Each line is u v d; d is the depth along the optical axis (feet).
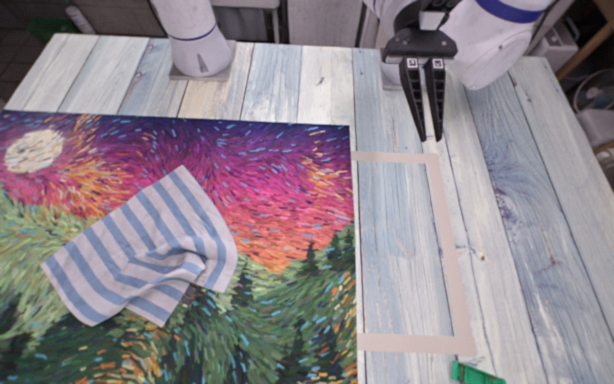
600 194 2.454
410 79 1.237
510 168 2.545
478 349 1.887
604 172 4.611
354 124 2.715
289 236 2.192
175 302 1.951
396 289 2.043
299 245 2.163
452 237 2.233
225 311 1.939
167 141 2.554
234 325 1.902
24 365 1.764
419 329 1.930
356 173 2.470
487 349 1.889
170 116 2.687
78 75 2.886
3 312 1.893
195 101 2.781
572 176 2.528
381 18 1.335
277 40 5.354
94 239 2.129
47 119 2.621
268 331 1.892
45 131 2.560
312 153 2.545
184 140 2.565
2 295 1.939
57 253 2.074
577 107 6.259
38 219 2.189
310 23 4.679
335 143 2.604
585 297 2.060
